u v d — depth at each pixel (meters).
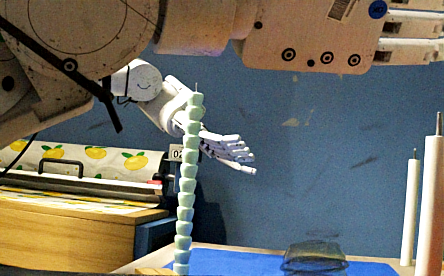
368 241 1.508
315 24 0.295
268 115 1.584
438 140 0.416
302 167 1.555
